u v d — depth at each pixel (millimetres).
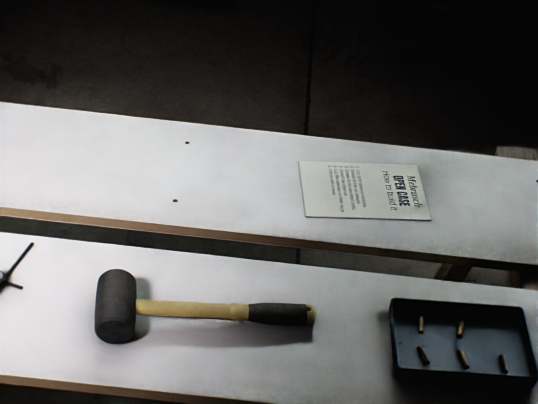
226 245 2777
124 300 1494
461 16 3807
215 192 1777
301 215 1751
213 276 1624
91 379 1450
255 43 3546
